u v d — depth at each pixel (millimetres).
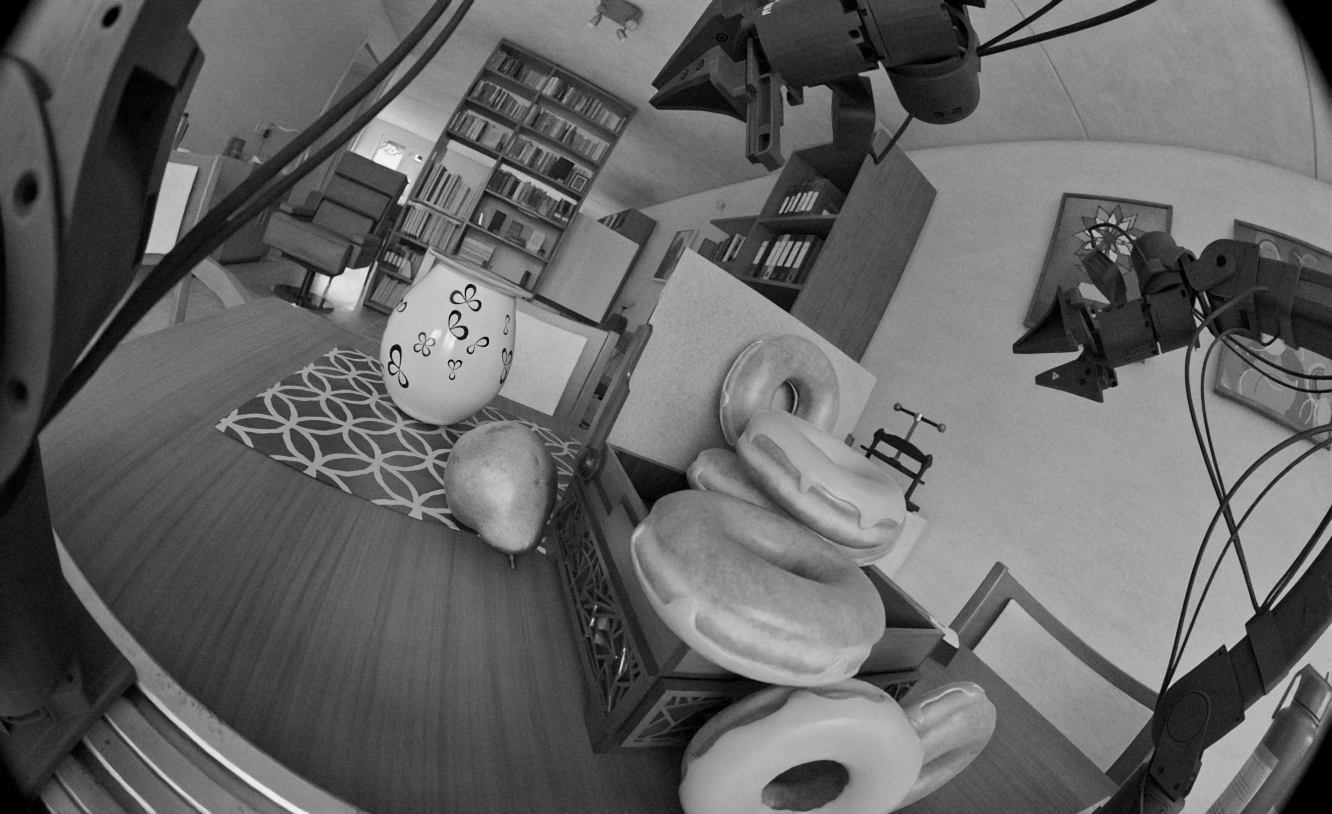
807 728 117
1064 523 1017
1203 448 140
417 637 173
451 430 395
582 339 937
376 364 437
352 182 2785
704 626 117
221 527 146
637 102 3417
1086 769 234
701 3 1809
